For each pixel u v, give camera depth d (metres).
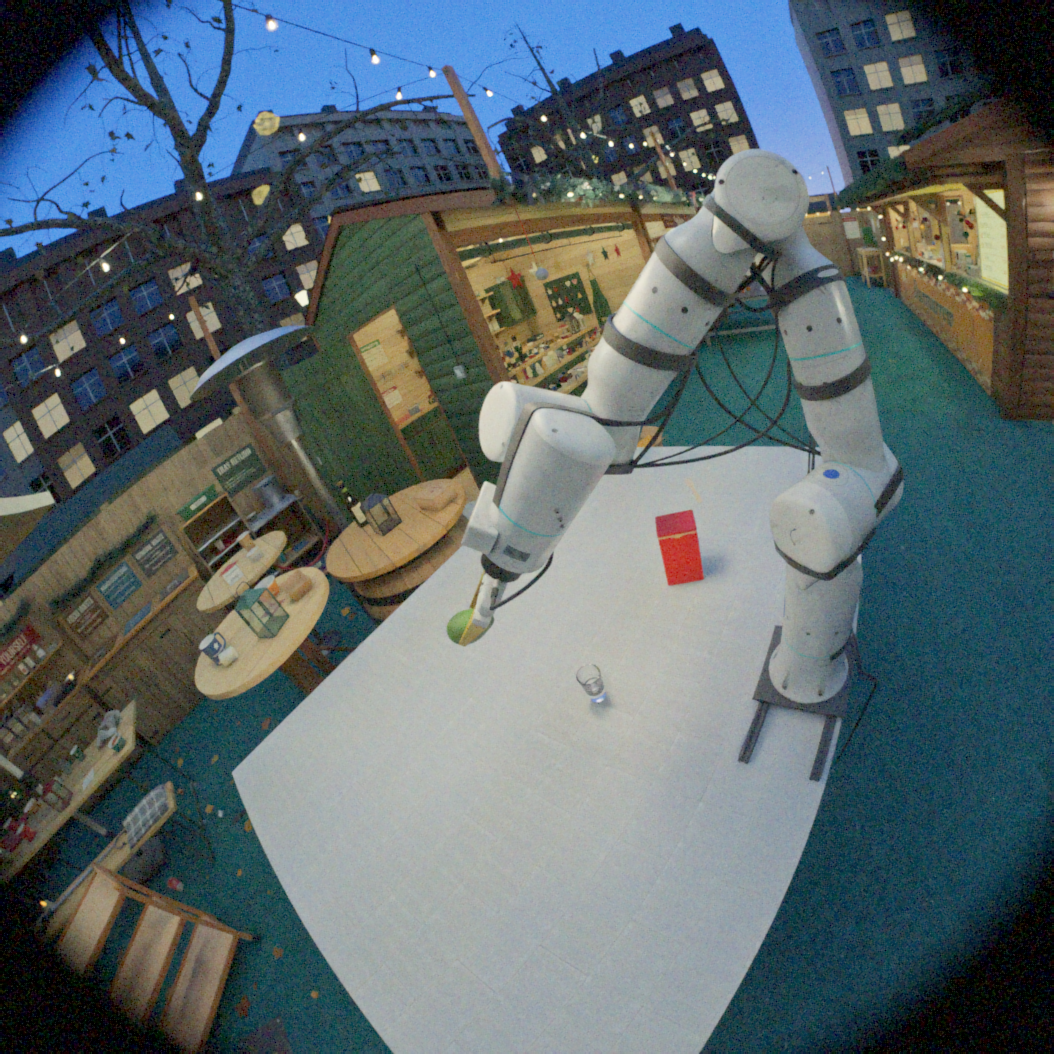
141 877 1.187
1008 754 0.626
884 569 1.590
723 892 0.389
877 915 0.539
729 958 0.296
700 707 0.690
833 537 0.389
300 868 0.600
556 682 0.879
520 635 1.050
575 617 1.032
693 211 6.134
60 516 4.572
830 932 0.577
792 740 0.548
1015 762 0.589
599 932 0.401
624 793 0.604
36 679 1.801
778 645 0.695
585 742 0.724
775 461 1.242
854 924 0.557
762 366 4.411
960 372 2.550
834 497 0.401
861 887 0.640
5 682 1.546
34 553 3.875
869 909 0.569
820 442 0.449
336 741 0.920
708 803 0.527
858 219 6.852
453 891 0.522
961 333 2.500
